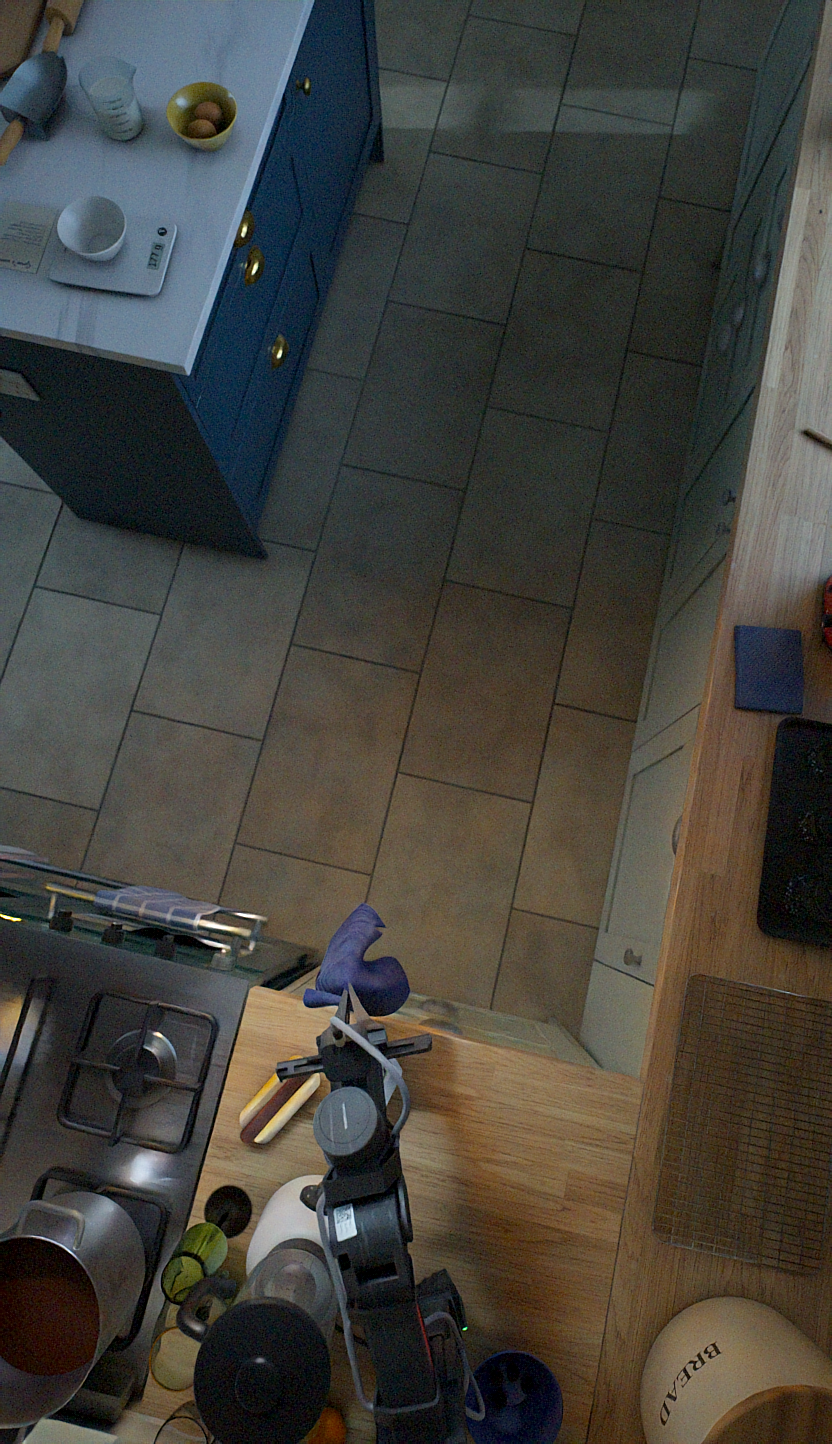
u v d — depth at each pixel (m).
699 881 1.312
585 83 2.758
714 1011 1.271
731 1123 1.221
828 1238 1.206
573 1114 1.237
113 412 1.724
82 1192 1.188
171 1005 1.279
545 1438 1.104
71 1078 1.253
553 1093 1.243
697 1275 1.194
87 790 2.238
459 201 2.653
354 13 2.104
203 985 1.298
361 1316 0.726
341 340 2.540
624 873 1.923
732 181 2.684
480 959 2.159
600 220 2.645
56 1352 1.096
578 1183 1.217
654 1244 1.201
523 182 2.672
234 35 1.651
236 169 1.584
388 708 2.298
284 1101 1.201
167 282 1.529
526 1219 1.206
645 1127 1.234
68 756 2.256
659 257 2.619
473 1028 1.651
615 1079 1.248
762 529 1.441
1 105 1.547
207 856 2.205
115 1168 1.241
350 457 2.458
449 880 2.201
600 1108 1.239
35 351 1.559
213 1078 1.270
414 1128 1.229
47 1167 1.240
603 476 2.457
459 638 2.344
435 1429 0.757
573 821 2.240
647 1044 1.279
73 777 2.245
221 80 1.627
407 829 2.228
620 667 2.332
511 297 2.582
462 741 2.281
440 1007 1.733
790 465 1.468
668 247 2.627
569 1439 1.148
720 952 1.290
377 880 2.198
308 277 2.214
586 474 2.457
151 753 2.261
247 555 2.384
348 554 2.393
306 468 2.449
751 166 2.316
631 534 2.418
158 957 1.329
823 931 1.297
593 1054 1.792
